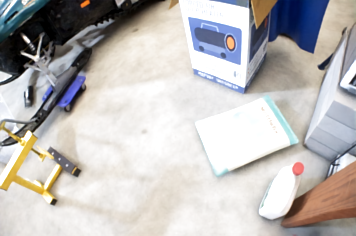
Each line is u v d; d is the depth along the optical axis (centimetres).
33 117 132.6
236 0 71.3
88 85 154.5
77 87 142.2
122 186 103.5
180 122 117.0
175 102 125.5
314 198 52.8
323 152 83.1
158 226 88.6
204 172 98.4
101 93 145.4
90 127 130.2
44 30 133.7
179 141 110.6
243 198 87.0
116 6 149.2
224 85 123.1
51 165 120.9
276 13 107.2
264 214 74.2
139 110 128.4
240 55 95.5
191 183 96.8
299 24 107.2
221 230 81.5
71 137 129.6
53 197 105.3
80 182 109.7
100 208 98.9
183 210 90.5
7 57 119.3
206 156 102.6
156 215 91.7
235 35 87.4
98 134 125.6
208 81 128.9
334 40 126.3
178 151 107.6
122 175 106.9
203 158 102.4
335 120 64.9
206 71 123.7
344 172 40.2
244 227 79.6
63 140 129.9
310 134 82.2
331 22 138.8
